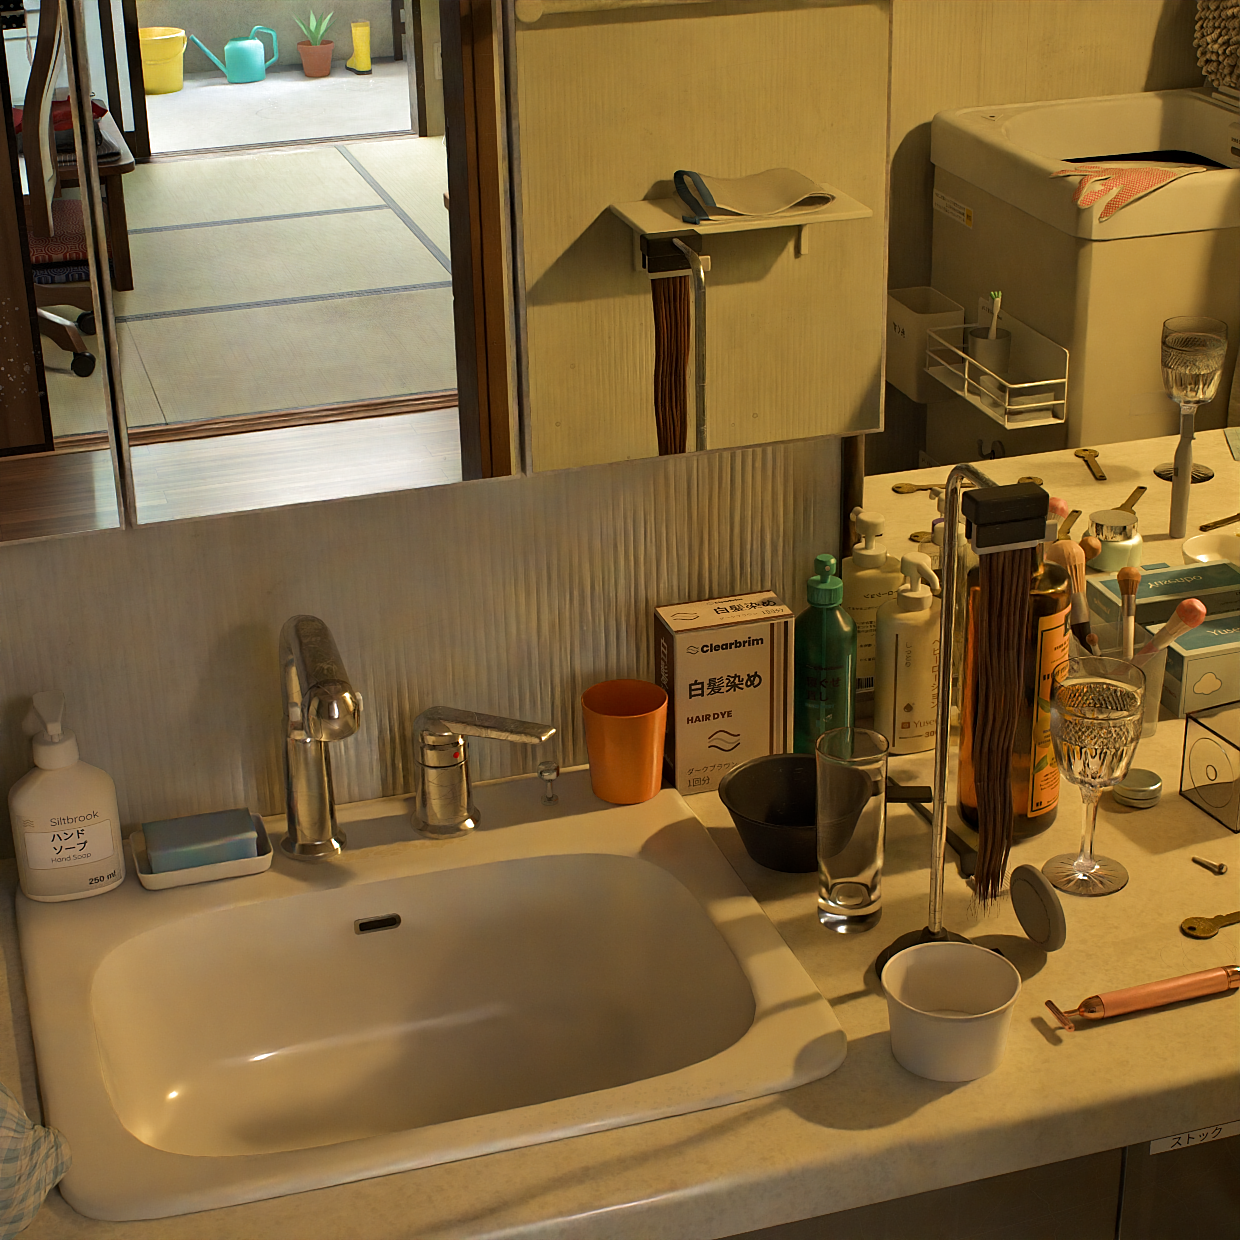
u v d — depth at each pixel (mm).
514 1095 1823
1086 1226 1653
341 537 1869
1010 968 1608
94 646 1842
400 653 1925
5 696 1836
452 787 1876
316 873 1841
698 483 1946
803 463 1969
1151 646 2006
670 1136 1537
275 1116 1801
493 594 1930
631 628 1981
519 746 1993
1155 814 1916
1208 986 1663
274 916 1818
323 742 1836
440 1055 1865
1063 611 1803
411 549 1892
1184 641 2075
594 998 1898
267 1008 1838
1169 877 1824
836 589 1946
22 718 1847
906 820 1917
